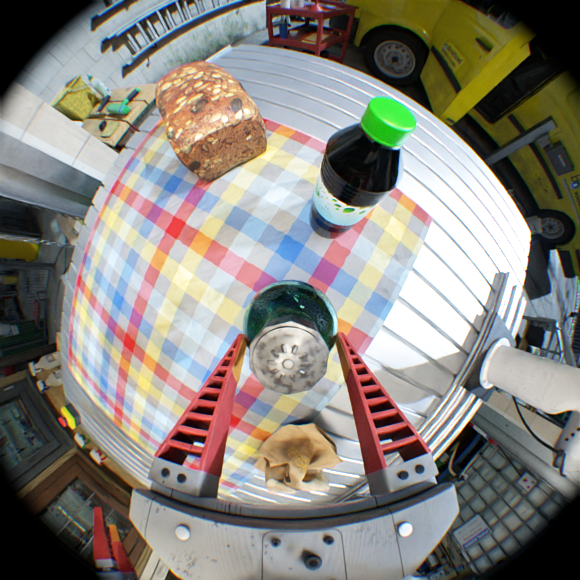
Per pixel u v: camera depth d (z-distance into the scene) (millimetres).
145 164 251
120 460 282
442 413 255
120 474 378
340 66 247
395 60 761
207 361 269
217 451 64
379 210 263
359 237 265
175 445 55
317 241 264
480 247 270
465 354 291
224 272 264
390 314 271
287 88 250
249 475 282
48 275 1023
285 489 208
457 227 267
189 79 128
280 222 262
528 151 561
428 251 268
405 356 275
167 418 273
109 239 256
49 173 165
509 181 1154
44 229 1067
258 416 274
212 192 258
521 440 311
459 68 313
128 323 264
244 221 261
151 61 583
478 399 256
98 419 277
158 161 252
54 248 1093
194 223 260
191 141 155
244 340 138
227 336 268
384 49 774
